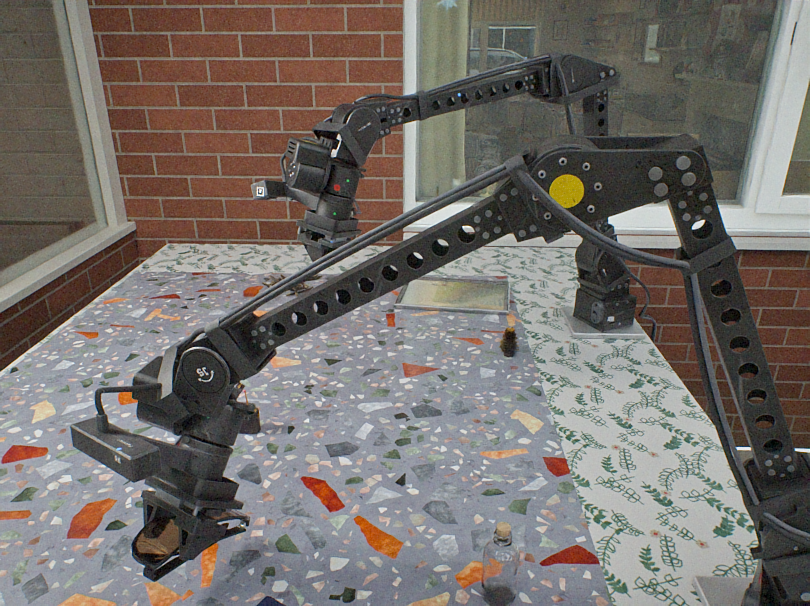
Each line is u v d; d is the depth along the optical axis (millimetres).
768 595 620
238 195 2168
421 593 715
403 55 1986
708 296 521
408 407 1079
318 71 1993
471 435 1002
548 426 1025
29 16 1970
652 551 774
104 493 874
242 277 1676
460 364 1223
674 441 988
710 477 906
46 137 2120
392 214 2168
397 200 2147
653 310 2262
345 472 916
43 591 718
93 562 758
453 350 1278
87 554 770
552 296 1551
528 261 1799
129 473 577
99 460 615
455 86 1001
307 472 916
